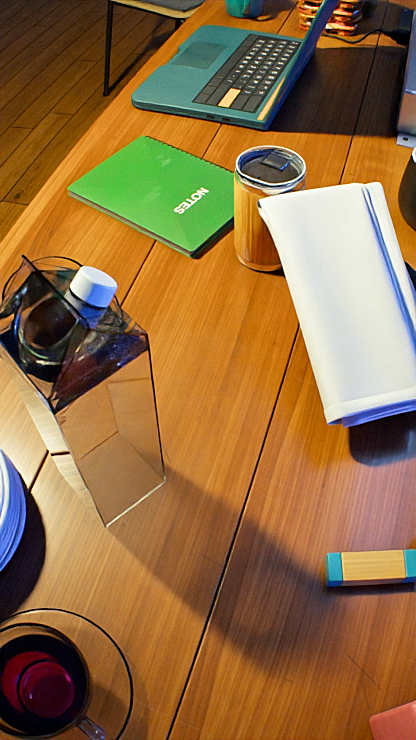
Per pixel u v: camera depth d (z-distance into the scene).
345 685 0.463
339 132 0.875
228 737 0.439
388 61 1.023
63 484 0.563
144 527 0.541
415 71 0.855
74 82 2.360
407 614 0.495
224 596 0.507
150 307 0.680
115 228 0.751
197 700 0.457
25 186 1.960
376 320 0.570
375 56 1.033
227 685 0.464
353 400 0.547
